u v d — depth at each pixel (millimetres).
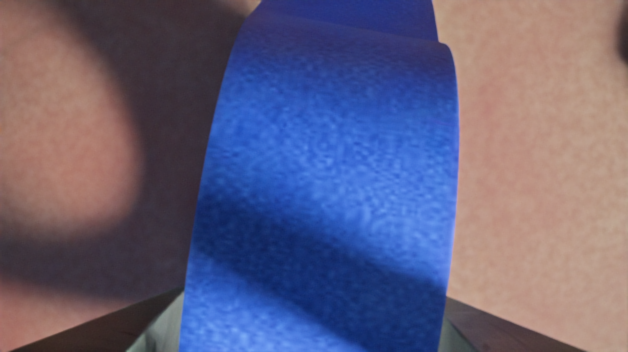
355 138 119
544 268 201
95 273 203
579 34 195
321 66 128
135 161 200
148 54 197
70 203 201
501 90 196
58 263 203
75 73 197
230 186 115
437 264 113
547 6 194
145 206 201
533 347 108
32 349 103
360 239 113
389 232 114
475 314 125
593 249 200
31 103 198
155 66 197
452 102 125
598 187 199
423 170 117
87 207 201
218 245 113
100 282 203
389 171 117
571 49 195
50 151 200
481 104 197
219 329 113
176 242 202
